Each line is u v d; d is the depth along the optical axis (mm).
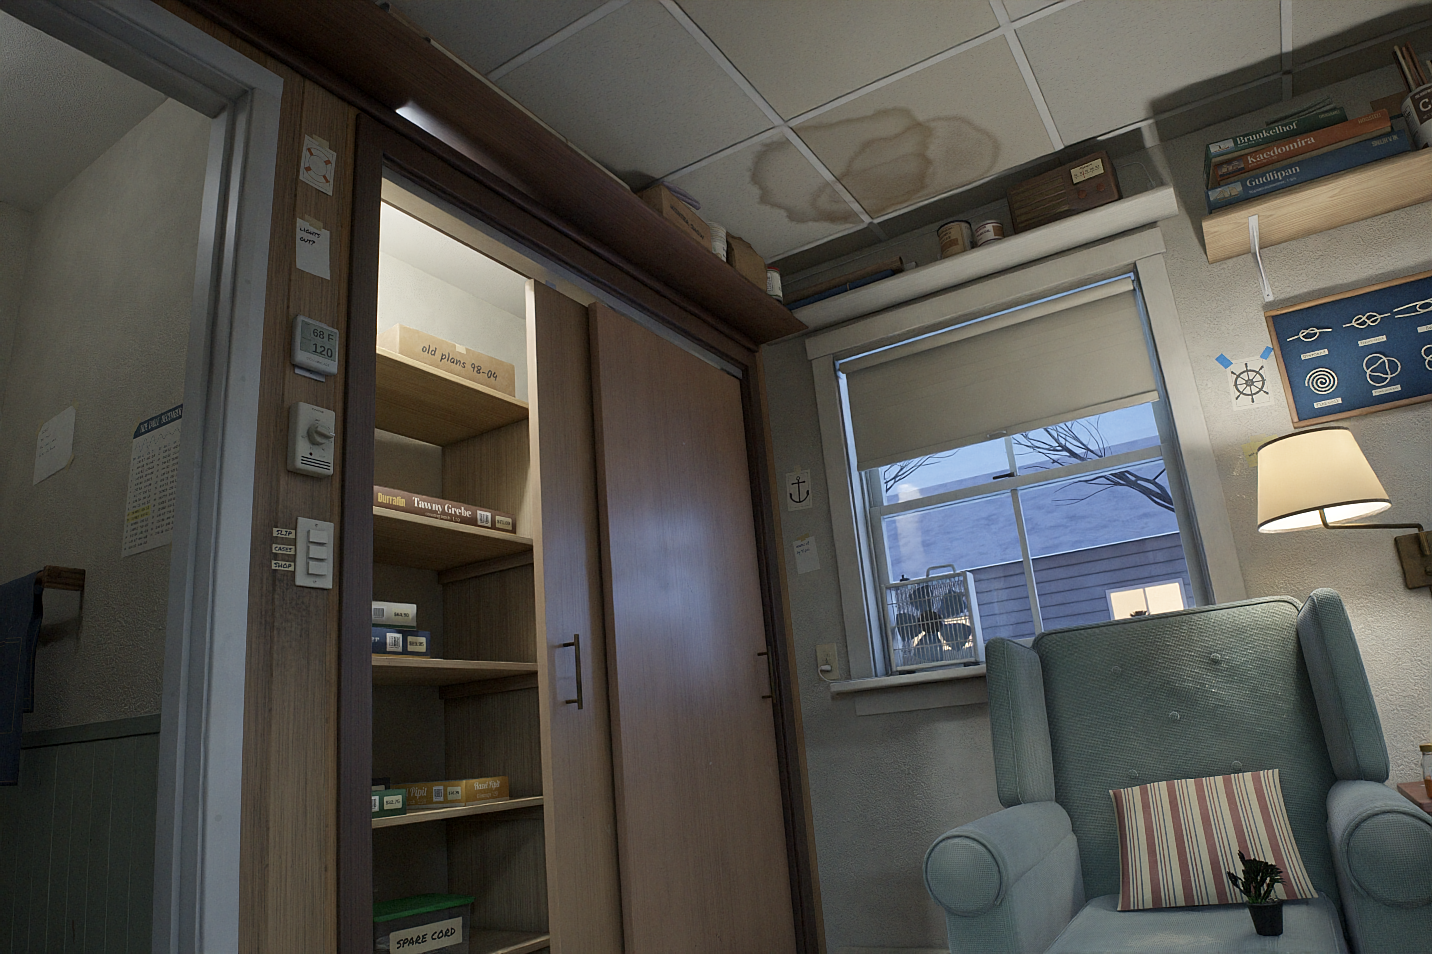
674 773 2262
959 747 2592
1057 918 1775
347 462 1580
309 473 1508
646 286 2624
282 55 1626
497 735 2493
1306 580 2213
